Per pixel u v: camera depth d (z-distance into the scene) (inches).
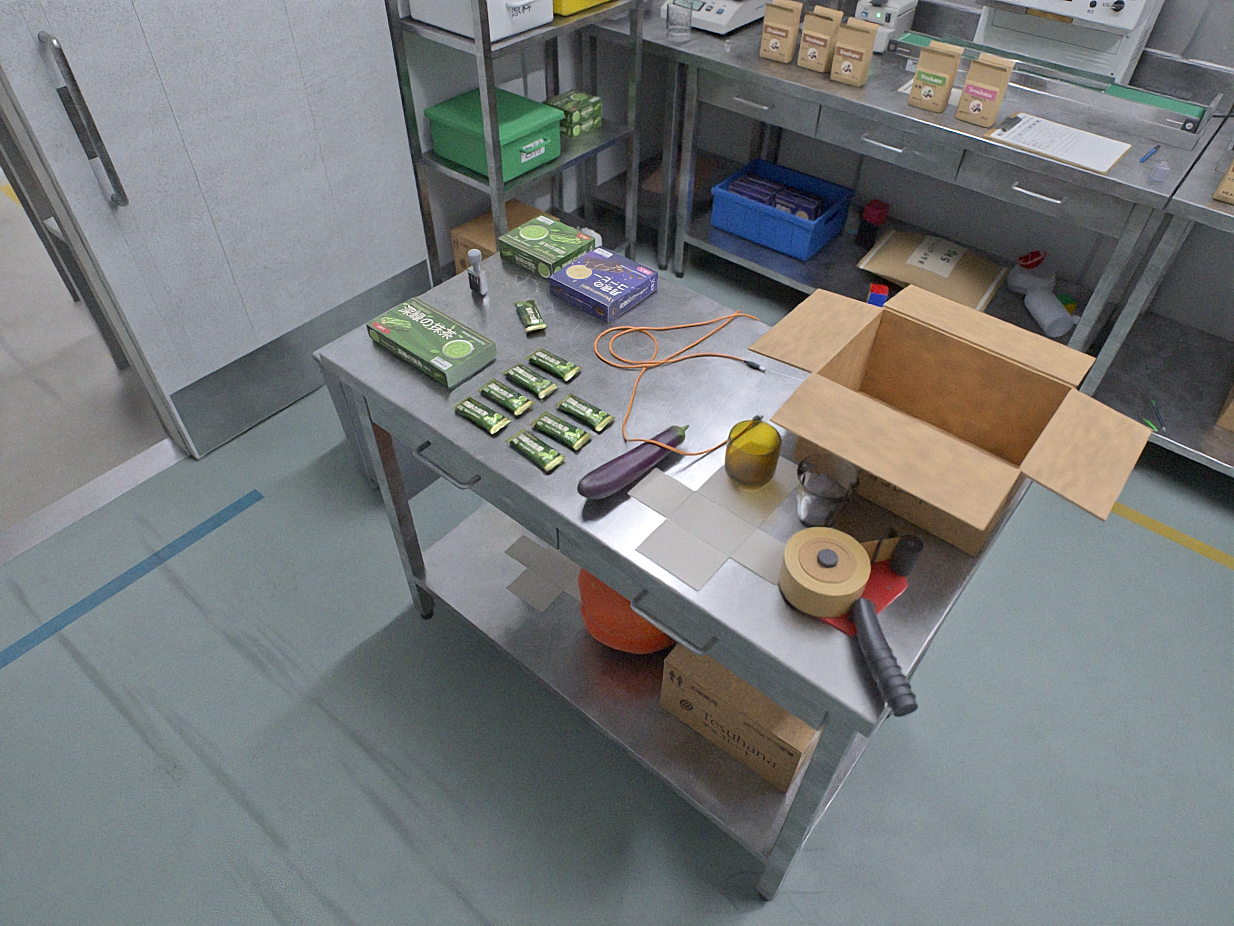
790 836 52.89
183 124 76.28
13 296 119.20
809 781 47.14
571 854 64.98
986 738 72.32
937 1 103.53
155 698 74.04
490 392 53.10
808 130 96.68
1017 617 81.47
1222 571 85.83
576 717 73.36
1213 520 90.93
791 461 49.67
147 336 83.36
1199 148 82.56
